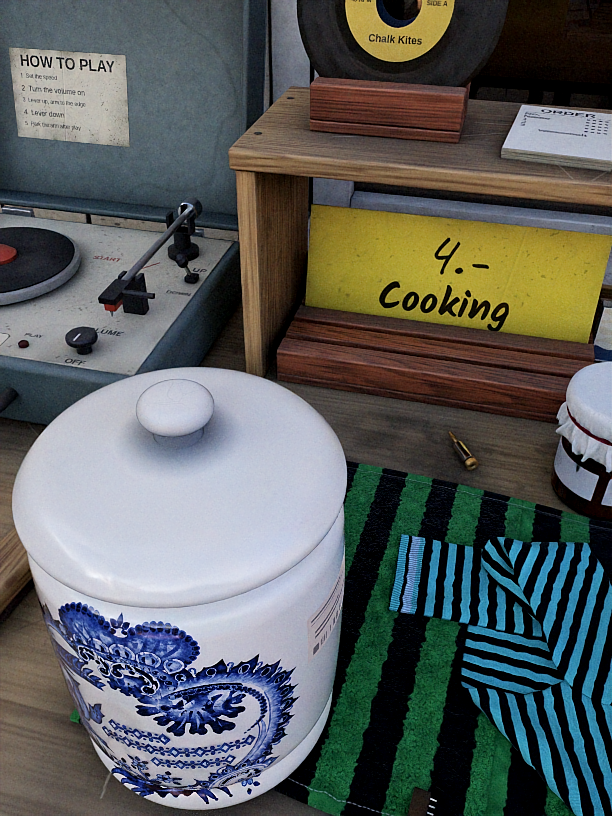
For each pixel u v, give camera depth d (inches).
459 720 18.39
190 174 34.86
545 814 16.65
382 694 18.94
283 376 29.75
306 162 23.67
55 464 13.38
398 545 22.88
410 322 30.75
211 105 33.28
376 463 26.11
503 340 29.70
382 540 23.04
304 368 29.25
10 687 19.24
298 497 12.87
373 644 20.10
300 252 32.81
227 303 32.30
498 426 27.76
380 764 17.52
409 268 30.31
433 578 21.63
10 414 27.08
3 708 18.78
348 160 23.35
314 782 17.18
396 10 84.46
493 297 29.98
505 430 27.57
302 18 24.82
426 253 29.89
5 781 17.34
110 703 13.96
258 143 24.50
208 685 13.20
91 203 35.66
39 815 16.75
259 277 27.03
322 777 17.27
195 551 11.91
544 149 23.15
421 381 28.23
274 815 16.77
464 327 30.46
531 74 88.98
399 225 29.68
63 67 34.16
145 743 14.51
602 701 18.60
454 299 30.40
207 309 29.91
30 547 12.54
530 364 28.37
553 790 16.83
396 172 23.14
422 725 18.29
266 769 16.04
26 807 16.89
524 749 17.39
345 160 23.36
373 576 21.93
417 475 25.37
